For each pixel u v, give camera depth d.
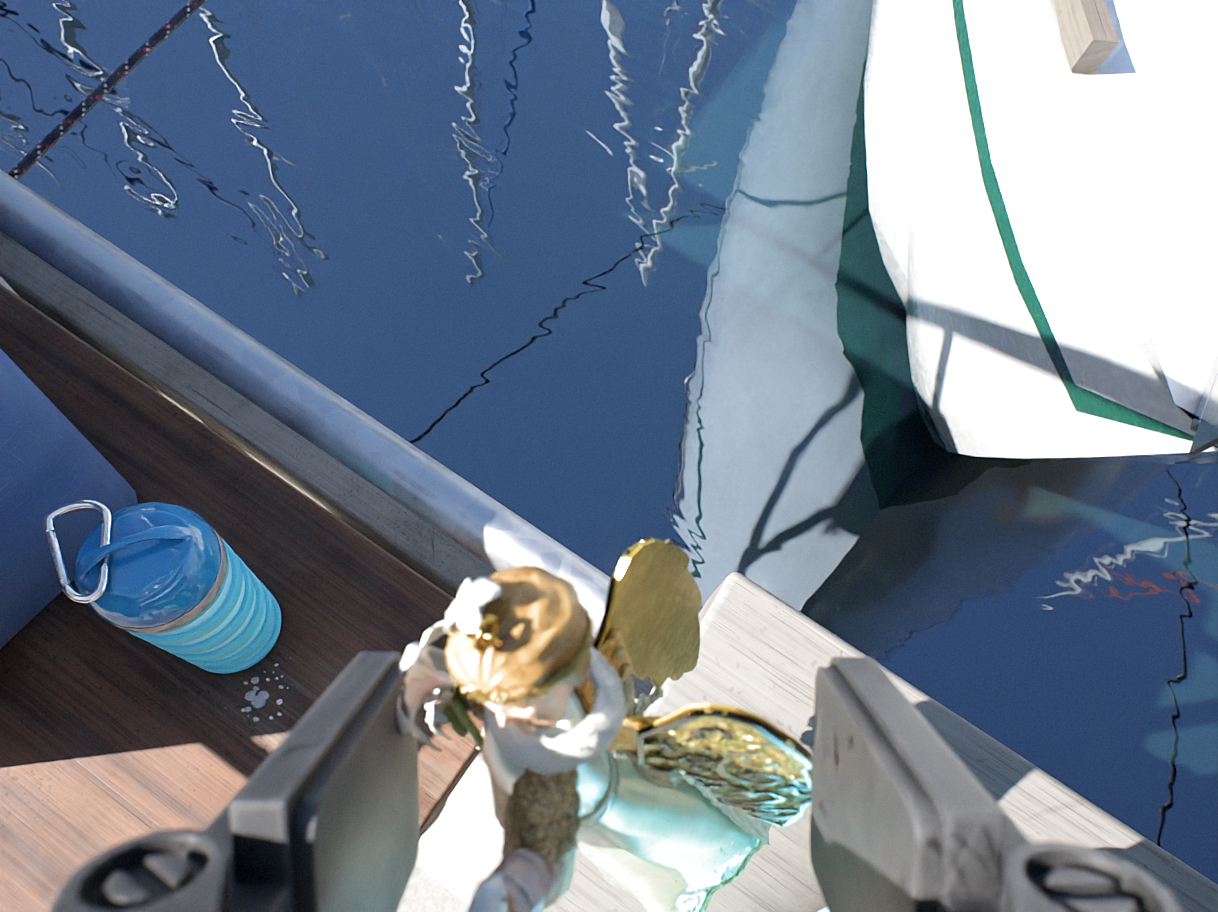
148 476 0.667
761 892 0.250
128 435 0.680
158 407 0.694
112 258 0.612
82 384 0.695
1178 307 0.855
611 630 0.118
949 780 0.077
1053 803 0.271
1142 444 0.959
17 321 0.714
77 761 0.575
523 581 0.093
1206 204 0.924
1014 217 1.132
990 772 0.273
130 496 0.638
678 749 0.116
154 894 0.067
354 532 0.666
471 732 0.118
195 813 0.569
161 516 0.466
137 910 0.063
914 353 1.909
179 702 0.597
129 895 0.065
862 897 0.090
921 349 1.801
